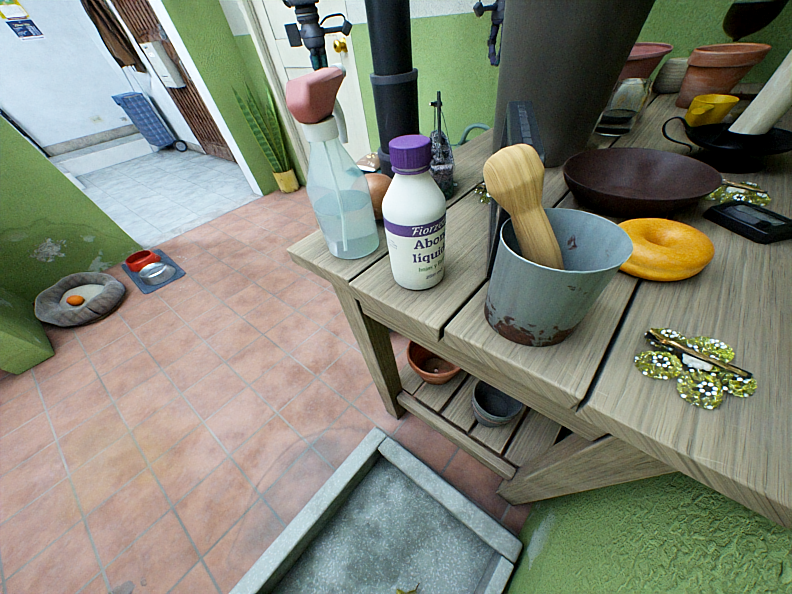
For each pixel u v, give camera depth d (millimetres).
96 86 3374
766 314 269
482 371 380
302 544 730
